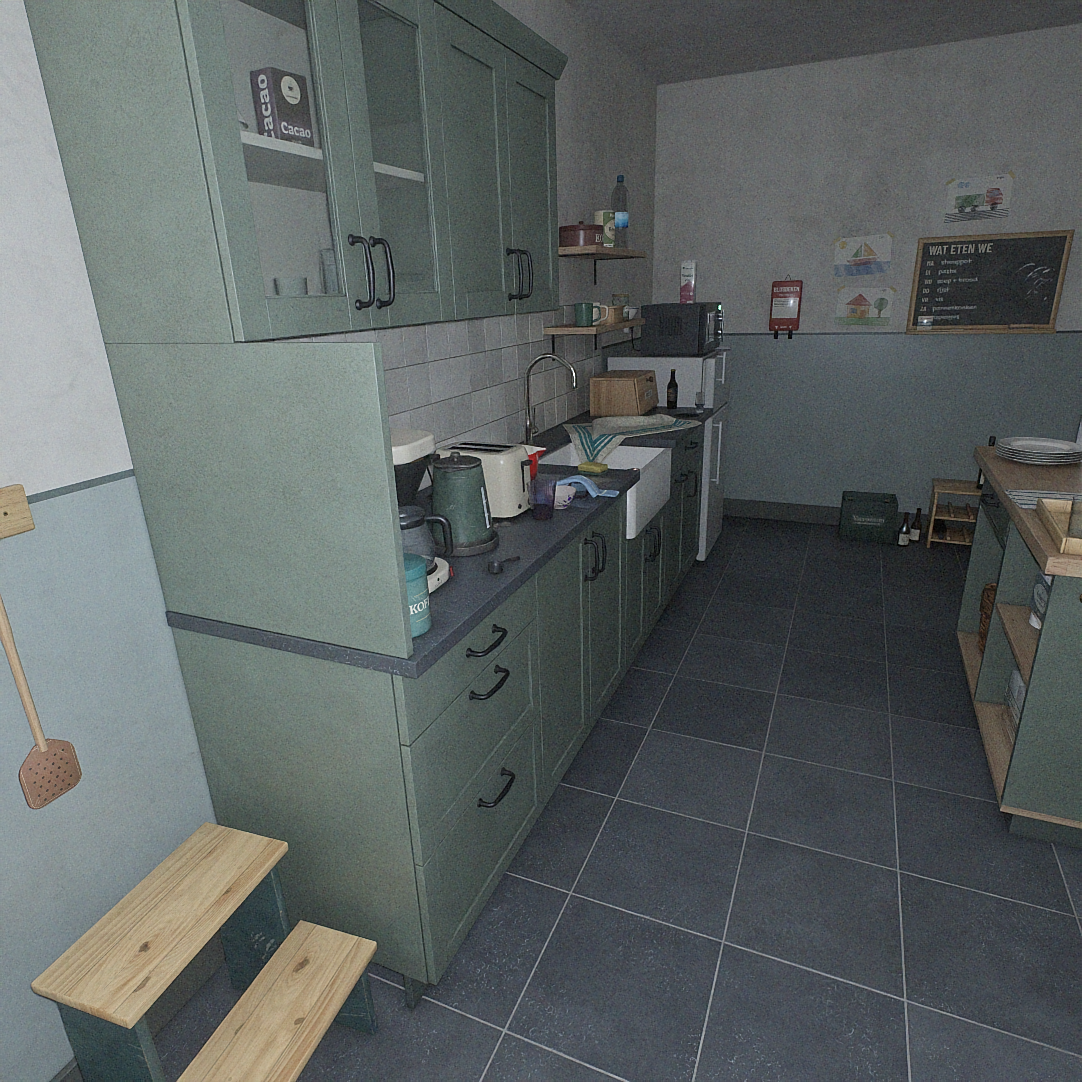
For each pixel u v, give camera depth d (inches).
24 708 46.52
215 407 48.37
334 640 51.14
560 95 117.38
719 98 161.58
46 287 46.84
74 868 53.09
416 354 86.52
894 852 77.57
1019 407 157.81
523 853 79.21
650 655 120.69
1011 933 67.57
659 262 178.38
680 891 73.53
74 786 50.16
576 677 86.73
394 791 53.90
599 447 119.37
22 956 50.19
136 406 51.48
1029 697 72.98
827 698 106.52
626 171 152.35
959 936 67.45
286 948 57.91
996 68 140.88
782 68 154.98
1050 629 70.13
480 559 66.66
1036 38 137.13
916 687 108.57
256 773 60.29
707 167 167.12
